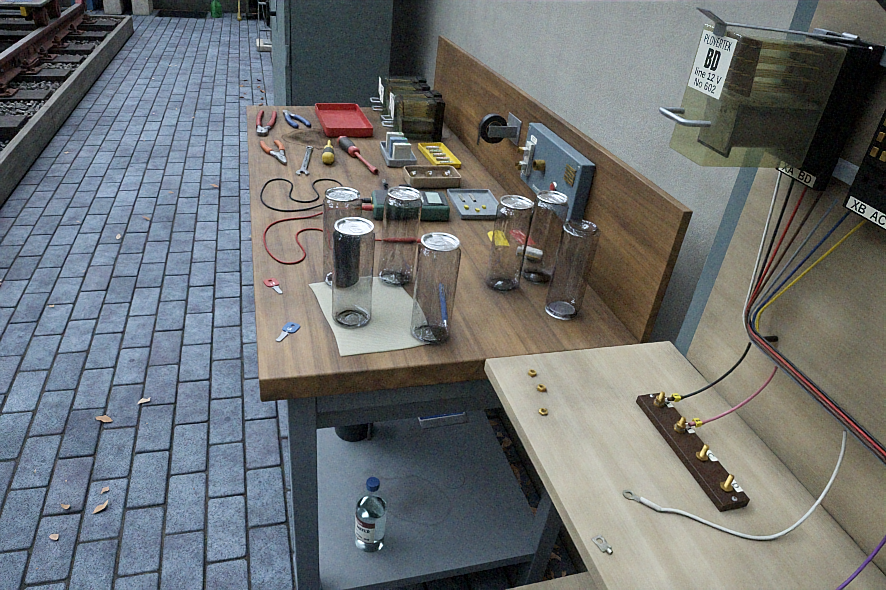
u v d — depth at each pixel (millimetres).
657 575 557
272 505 1646
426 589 1493
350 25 2404
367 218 1359
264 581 1457
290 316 1016
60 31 5444
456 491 1527
